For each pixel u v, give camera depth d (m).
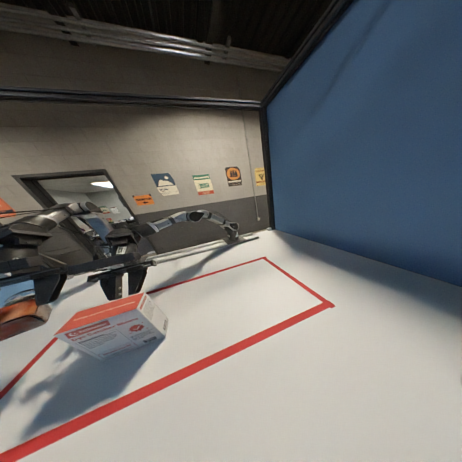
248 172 2.591
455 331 0.219
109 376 0.228
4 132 1.463
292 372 0.199
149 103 0.482
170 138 1.975
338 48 0.333
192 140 2.077
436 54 0.230
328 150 0.439
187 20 1.506
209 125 2.076
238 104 0.566
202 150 2.177
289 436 0.148
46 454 0.160
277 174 0.703
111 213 6.226
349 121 0.365
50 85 1.445
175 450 0.150
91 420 0.181
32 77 1.389
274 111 0.575
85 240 2.190
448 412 0.149
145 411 0.182
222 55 1.572
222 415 0.169
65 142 1.642
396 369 0.187
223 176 2.458
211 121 2.064
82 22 1.143
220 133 2.169
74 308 0.415
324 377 0.189
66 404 0.201
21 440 0.173
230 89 1.989
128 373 0.228
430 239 0.311
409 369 0.185
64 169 1.729
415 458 0.127
